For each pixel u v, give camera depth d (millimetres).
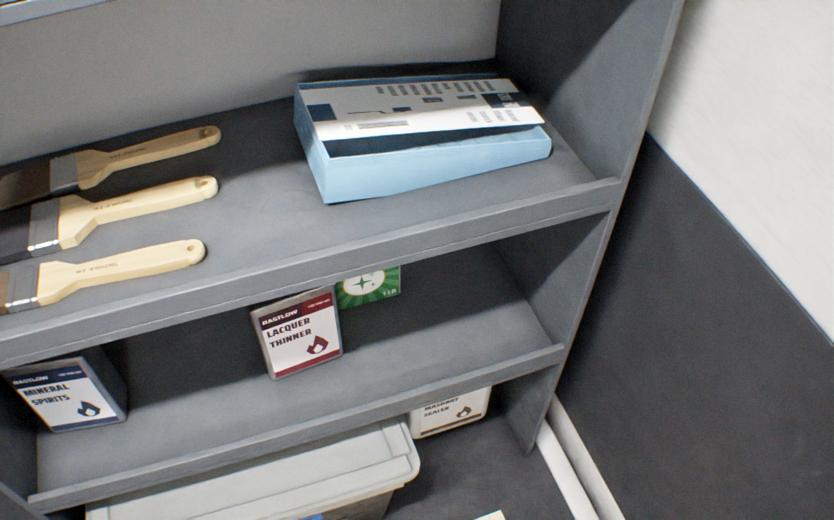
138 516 875
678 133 711
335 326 897
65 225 664
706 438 791
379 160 674
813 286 571
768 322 637
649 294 847
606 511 1154
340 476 922
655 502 957
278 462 940
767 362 651
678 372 823
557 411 1271
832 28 477
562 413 1249
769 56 551
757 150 600
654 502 960
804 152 543
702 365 768
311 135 701
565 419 1242
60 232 657
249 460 941
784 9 518
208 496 901
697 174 698
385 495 1001
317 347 914
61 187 706
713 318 726
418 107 732
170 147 753
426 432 1242
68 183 709
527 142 731
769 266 624
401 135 764
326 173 661
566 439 1260
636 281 871
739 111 609
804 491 631
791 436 636
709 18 610
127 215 688
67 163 733
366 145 751
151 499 894
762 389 668
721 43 605
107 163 734
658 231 792
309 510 895
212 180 712
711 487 802
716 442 772
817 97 512
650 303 850
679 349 809
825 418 583
